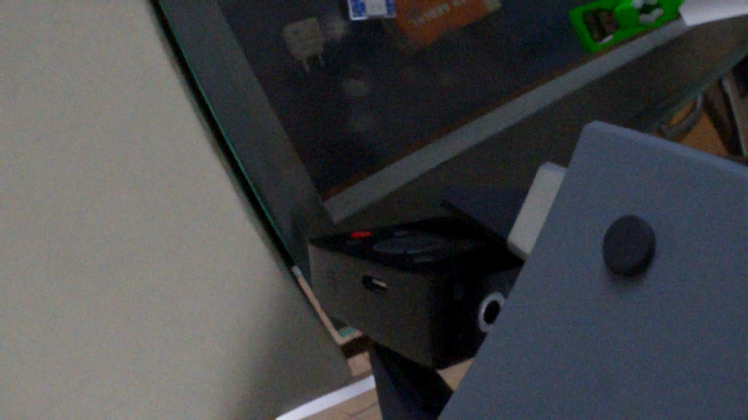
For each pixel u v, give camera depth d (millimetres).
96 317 155
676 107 224
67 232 148
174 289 162
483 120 523
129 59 147
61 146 143
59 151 143
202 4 158
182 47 159
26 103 136
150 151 154
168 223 159
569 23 592
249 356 172
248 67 166
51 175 144
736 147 1544
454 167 191
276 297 172
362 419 1224
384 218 187
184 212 160
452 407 54
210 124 176
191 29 158
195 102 158
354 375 1201
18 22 128
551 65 591
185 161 158
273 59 503
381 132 544
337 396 1048
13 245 141
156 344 162
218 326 168
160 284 160
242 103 168
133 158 152
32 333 147
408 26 491
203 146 159
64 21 135
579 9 183
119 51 145
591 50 188
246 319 170
